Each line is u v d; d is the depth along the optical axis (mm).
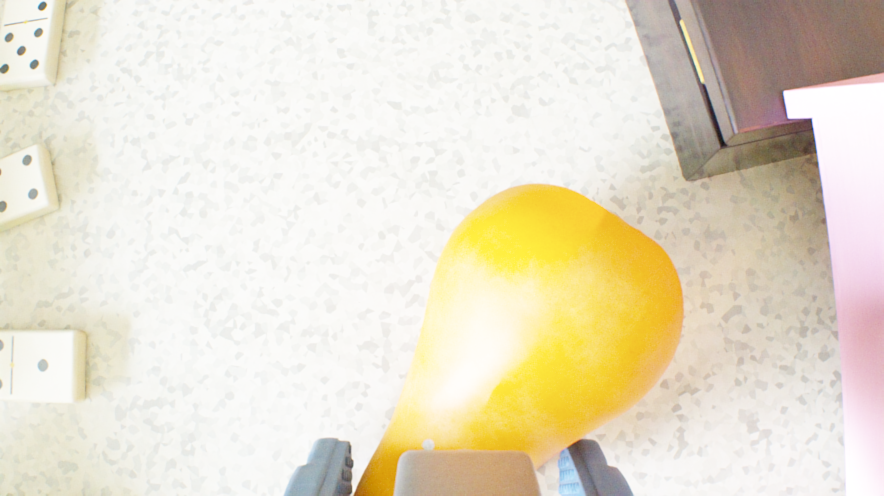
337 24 260
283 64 258
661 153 246
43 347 233
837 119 180
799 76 197
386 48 257
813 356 230
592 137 248
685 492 224
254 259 245
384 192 247
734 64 198
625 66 252
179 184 251
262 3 263
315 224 246
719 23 200
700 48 204
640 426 229
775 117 196
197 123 255
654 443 228
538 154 247
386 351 237
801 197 240
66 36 265
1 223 244
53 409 238
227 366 239
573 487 192
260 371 238
